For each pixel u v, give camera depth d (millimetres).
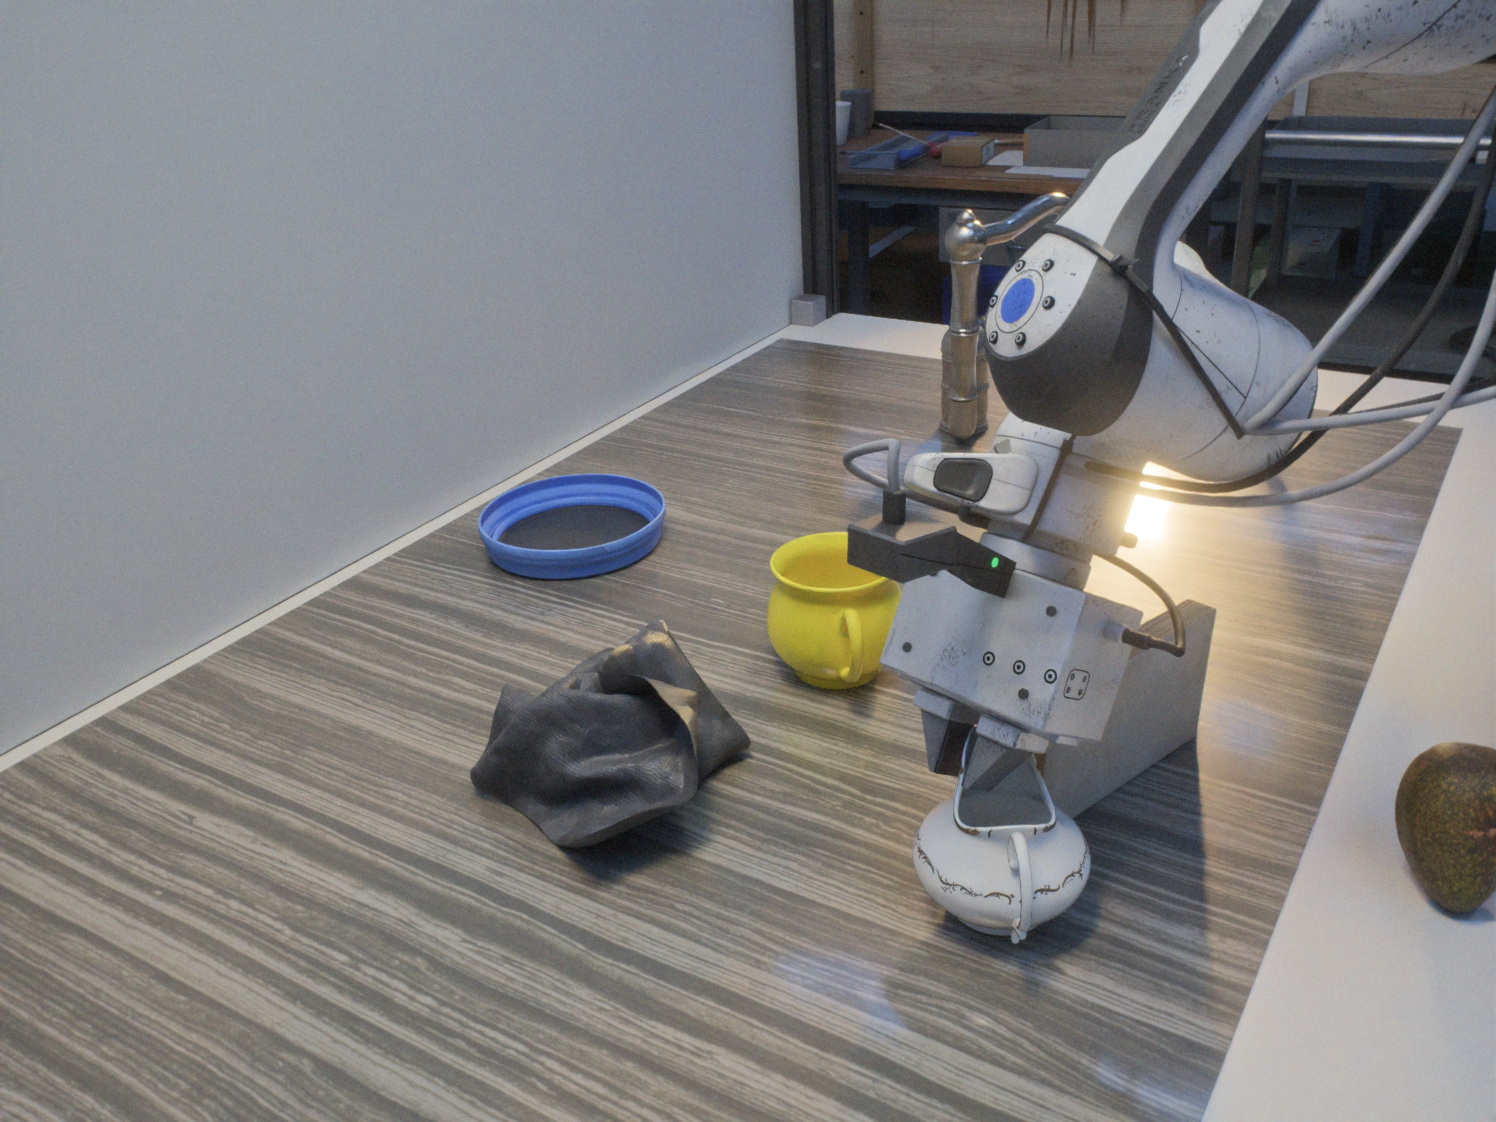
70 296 998
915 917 808
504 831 904
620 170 1523
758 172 1770
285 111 1126
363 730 1025
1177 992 743
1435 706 978
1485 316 634
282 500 1205
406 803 939
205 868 886
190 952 814
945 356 1475
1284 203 2759
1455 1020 715
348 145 1189
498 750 907
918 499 825
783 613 1017
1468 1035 706
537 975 781
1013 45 3000
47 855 908
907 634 803
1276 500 684
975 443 1478
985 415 1501
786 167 1828
